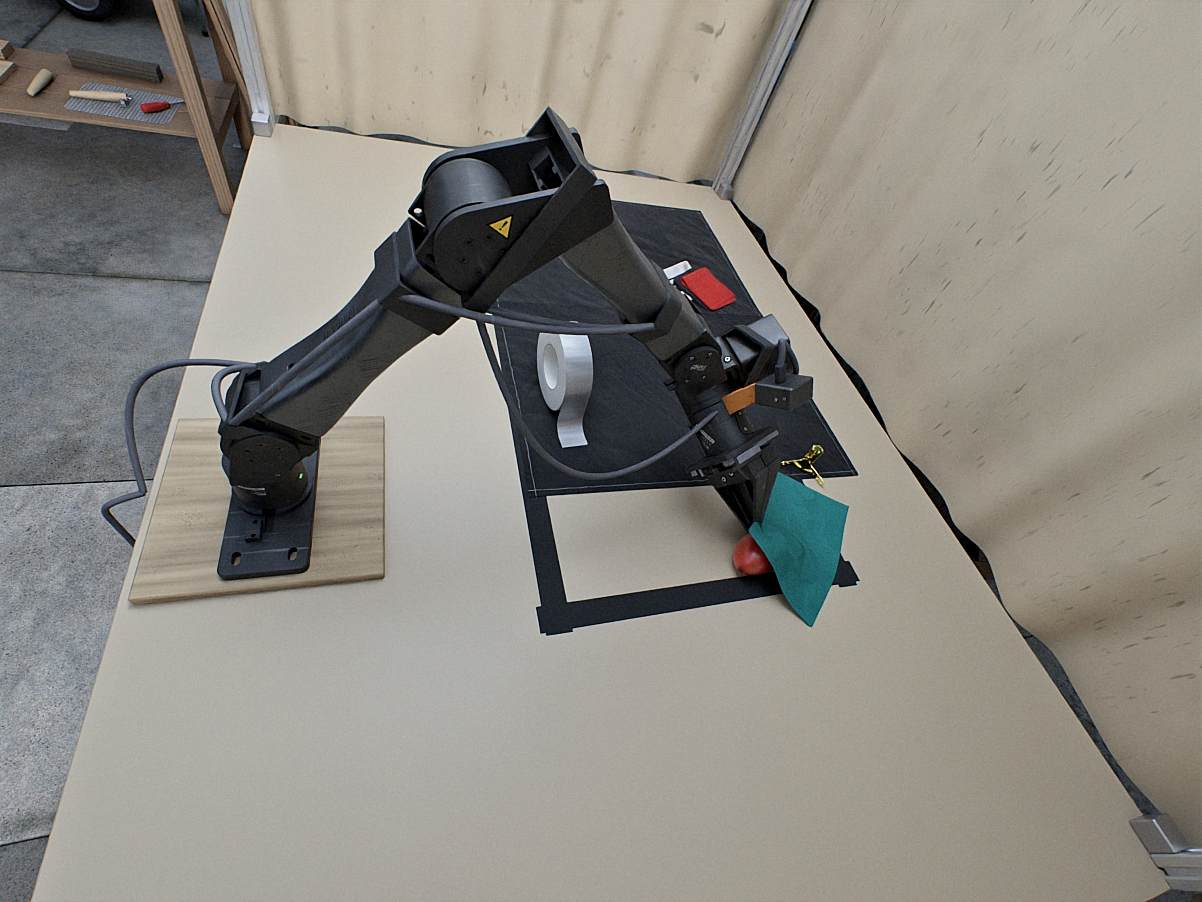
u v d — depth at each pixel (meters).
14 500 1.215
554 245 0.362
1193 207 0.533
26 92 1.708
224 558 0.489
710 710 0.535
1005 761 0.580
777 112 1.125
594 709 0.509
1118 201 0.595
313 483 0.555
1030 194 0.684
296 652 0.477
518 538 0.599
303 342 0.431
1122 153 0.593
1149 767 0.586
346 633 0.496
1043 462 0.675
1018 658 0.668
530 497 0.635
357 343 0.391
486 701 0.490
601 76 1.078
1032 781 0.574
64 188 1.855
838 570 0.682
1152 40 0.565
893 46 0.850
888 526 0.752
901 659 0.626
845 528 0.729
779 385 0.516
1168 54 0.555
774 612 0.622
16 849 0.892
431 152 1.070
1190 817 0.566
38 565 1.149
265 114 0.953
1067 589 0.644
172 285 1.711
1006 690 0.635
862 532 0.732
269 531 0.518
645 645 0.560
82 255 1.695
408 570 0.546
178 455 0.548
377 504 0.570
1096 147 0.616
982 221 0.739
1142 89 0.575
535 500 0.634
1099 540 0.622
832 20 0.973
